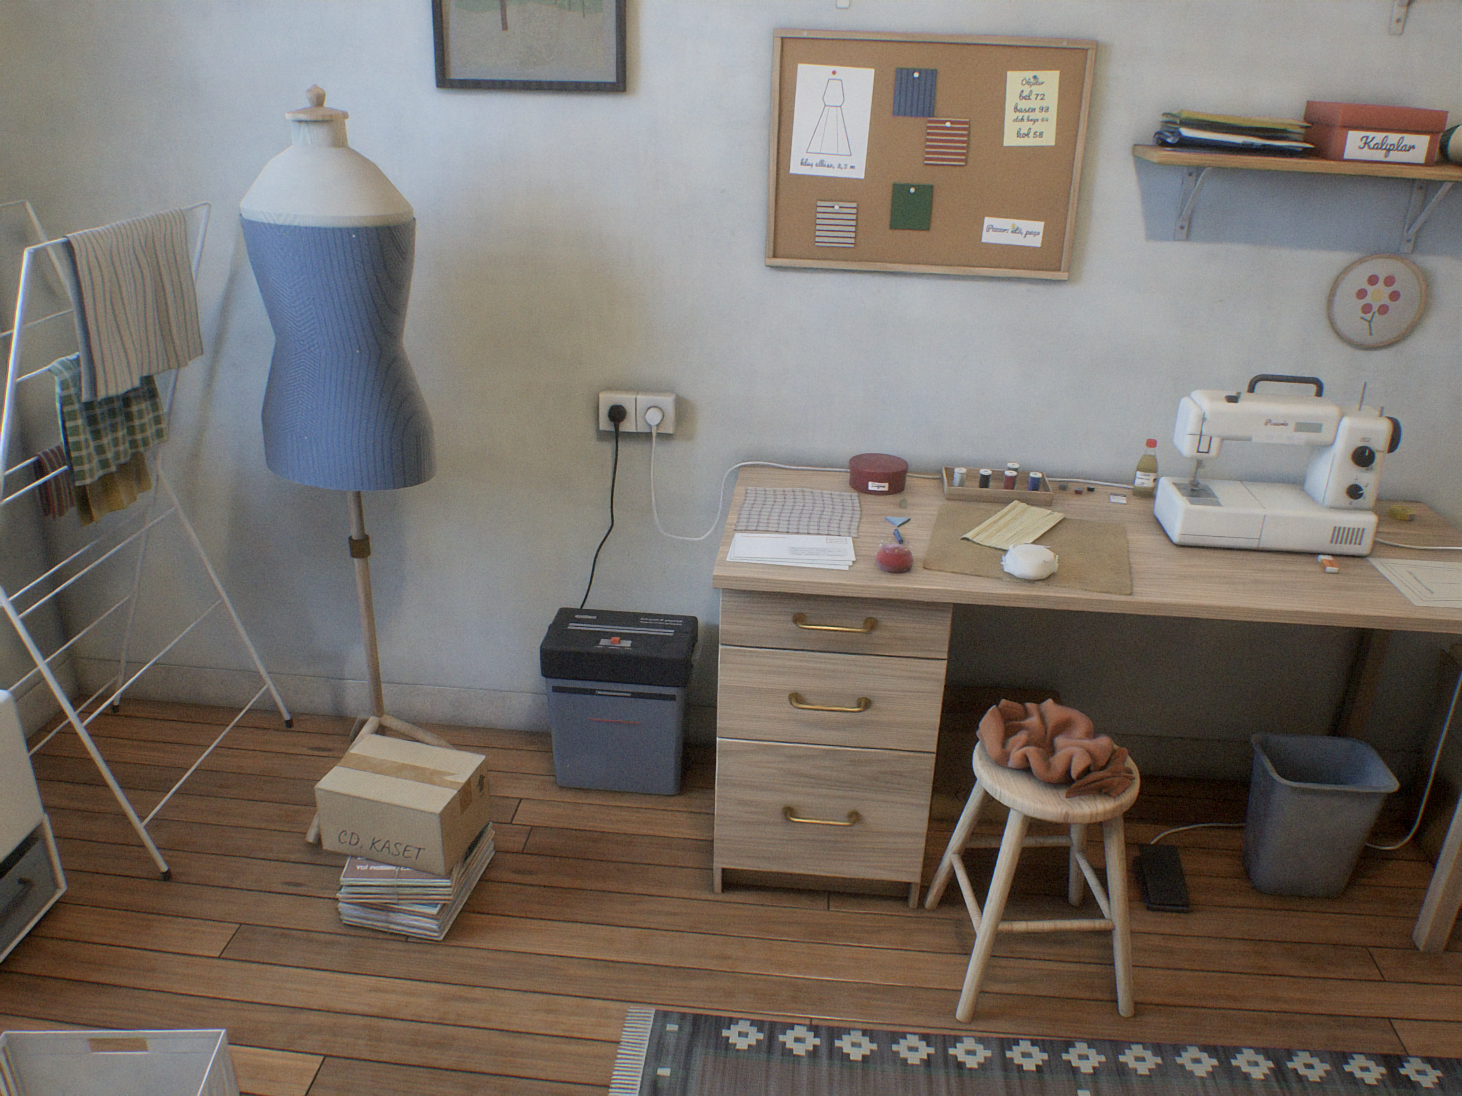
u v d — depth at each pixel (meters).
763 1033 2.043
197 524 2.802
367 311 2.139
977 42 2.212
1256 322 2.383
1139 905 2.380
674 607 2.767
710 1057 1.990
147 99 2.415
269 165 2.120
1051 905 2.377
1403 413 2.425
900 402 2.522
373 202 2.069
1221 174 2.278
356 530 2.415
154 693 3.004
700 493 2.648
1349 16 2.143
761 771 2.242
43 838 2.217
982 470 2.427
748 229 2.409
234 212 2.494
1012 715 2.100
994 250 2.367
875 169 2.328
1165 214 2.318
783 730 2.201
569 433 2.621
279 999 2.081
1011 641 2.719
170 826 2.532
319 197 2.053
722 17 2.254
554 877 2.423
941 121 2.277
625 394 2.538
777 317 2.475
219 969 2.143
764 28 2.255
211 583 2.863
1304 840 2.339
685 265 2.451
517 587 2.786
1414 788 2.606
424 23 2.308
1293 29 2.162
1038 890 2.420
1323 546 2.178
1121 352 2.435
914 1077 1.958
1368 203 2.270
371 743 2.345
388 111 2.382
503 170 2.408
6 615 2.730
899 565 2.060
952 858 2.265
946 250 2.376
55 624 2.919
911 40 2.222
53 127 2.455
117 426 2.259
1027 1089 1.937
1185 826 2.632
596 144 2.371
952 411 2.519
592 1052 1.997
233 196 2.480
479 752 2.843
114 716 2.936
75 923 2.237
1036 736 2.062
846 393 2.526
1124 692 2.744
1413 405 2.417
